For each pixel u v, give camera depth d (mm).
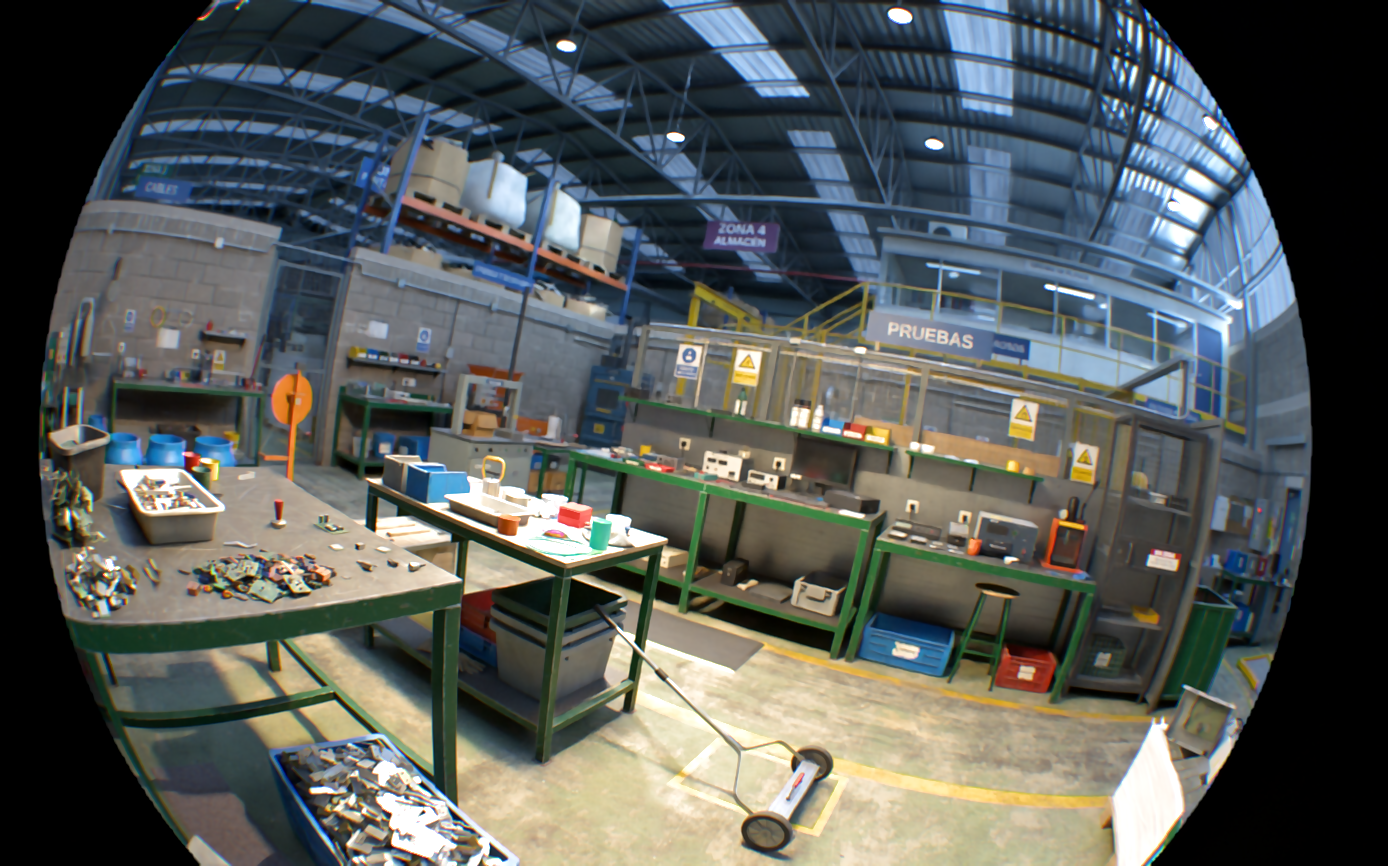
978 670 3393
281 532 1269
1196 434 2487
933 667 3287
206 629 710
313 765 988
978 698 2932
